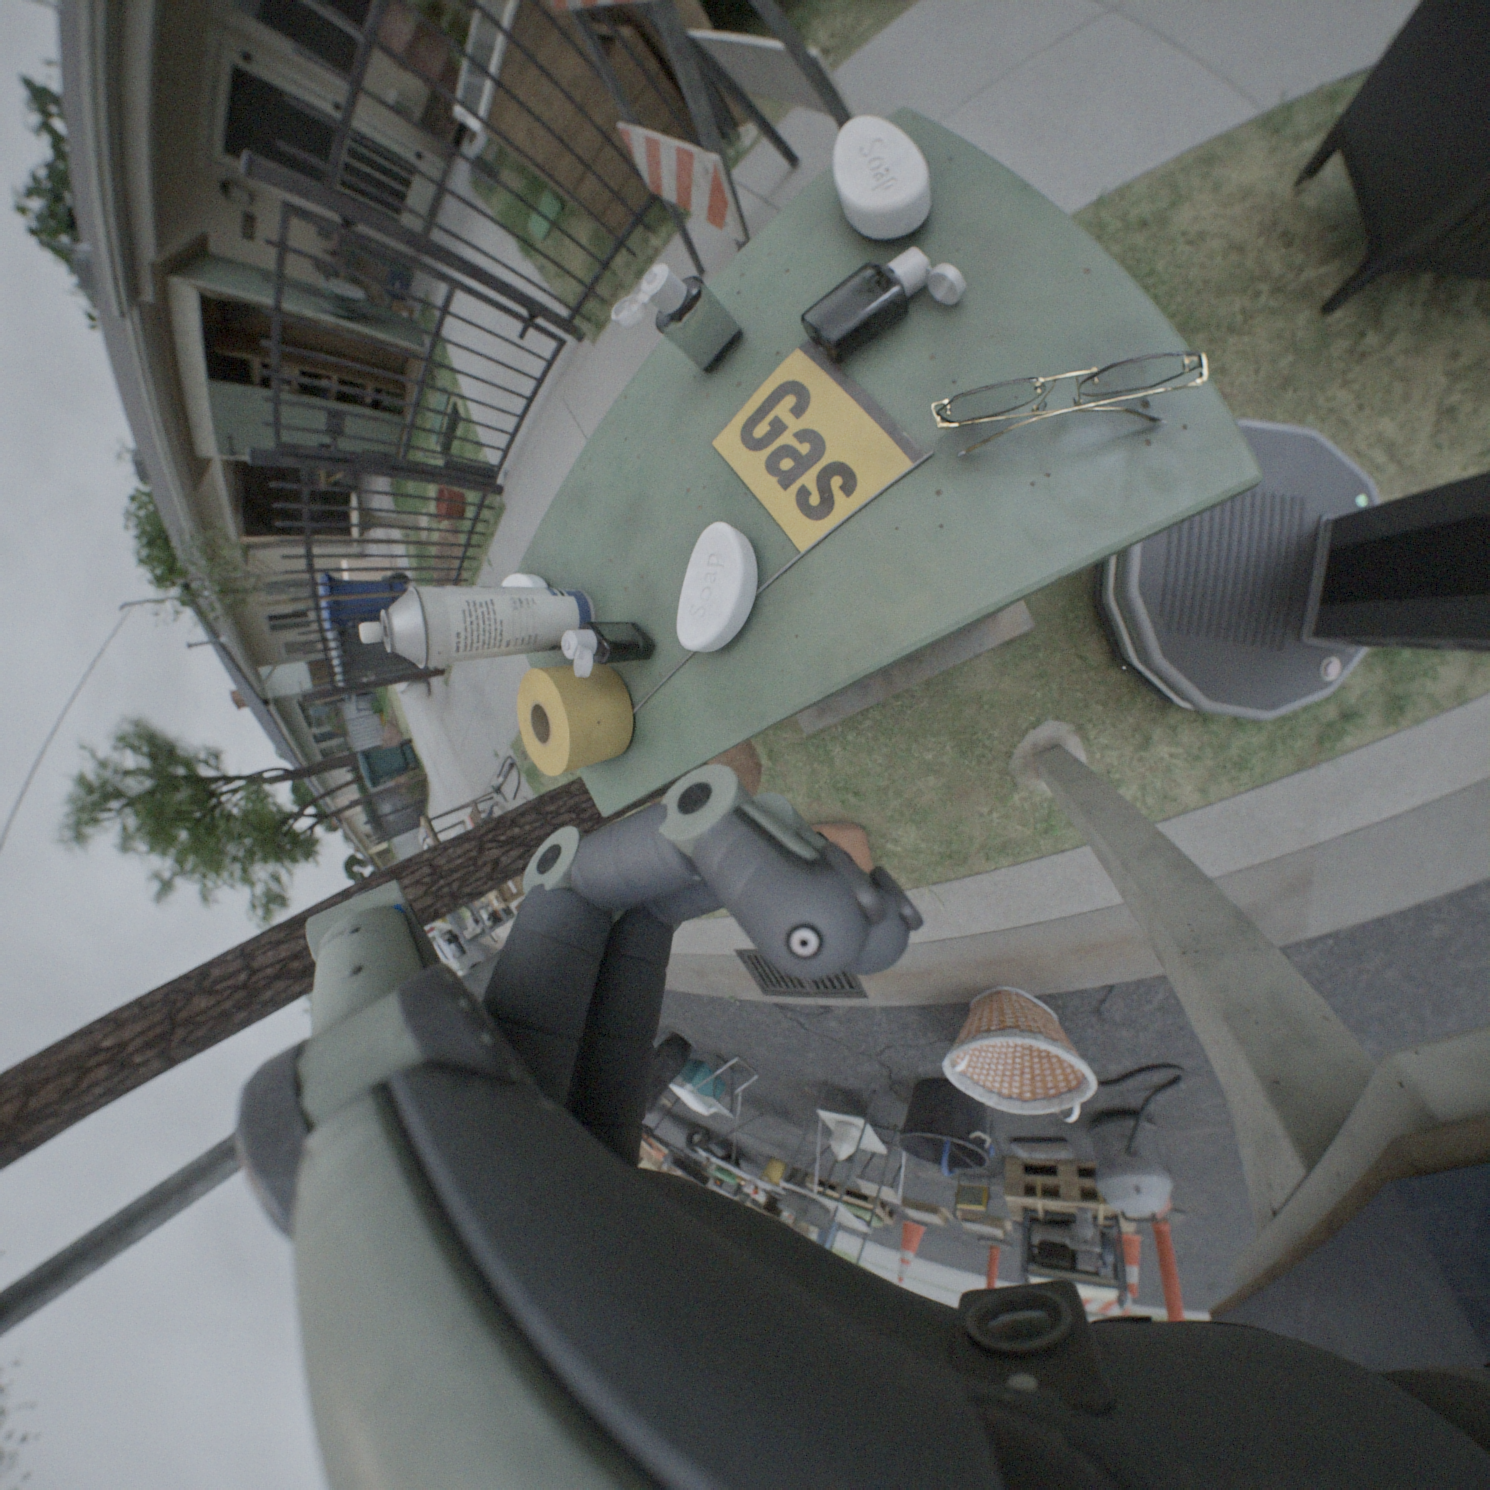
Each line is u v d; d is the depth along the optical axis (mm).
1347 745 312
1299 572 237
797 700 250
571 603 298
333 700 5980
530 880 56
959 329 106
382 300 1482
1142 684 631
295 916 432
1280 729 430
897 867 1205
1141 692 638
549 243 815
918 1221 2353
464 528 1998
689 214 571
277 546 3052
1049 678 768
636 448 235
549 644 299
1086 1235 756
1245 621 330
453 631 211
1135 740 679
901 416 145
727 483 213
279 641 4382
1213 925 200
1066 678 742
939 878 1121
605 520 278
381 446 2123
